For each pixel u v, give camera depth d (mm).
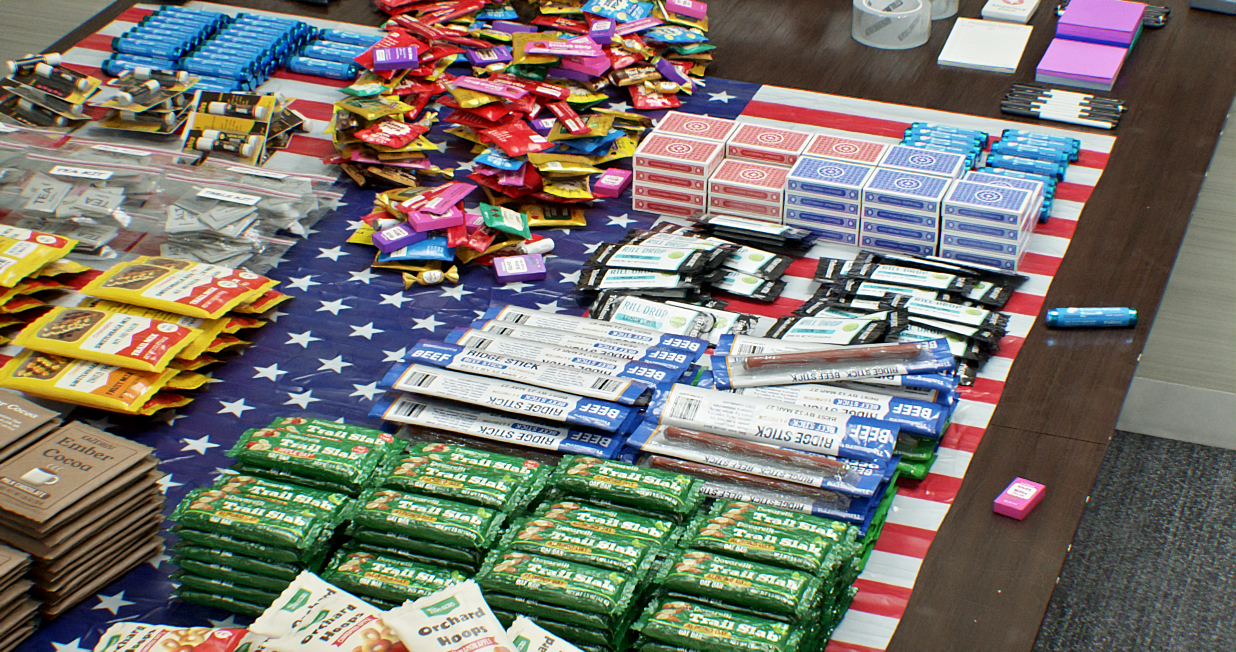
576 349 2831
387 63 3449
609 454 2609
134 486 2499
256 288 2957
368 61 3472
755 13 3865
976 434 2806
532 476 2548
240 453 2545
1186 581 4257
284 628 2318
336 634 2260
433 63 3533
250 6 3835
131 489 2494
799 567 2398
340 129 3290
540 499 2554
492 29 3729
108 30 3738
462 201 3173
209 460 2717
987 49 3751
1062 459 2766
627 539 2421
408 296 3049
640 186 3247
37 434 2544
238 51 3581
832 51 3744
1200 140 3504
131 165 3179
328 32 3703
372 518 2447
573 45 3502
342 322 2989
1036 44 3788
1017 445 2789
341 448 2550
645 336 2902
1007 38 3790
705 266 3049
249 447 2550
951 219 3139
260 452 2541
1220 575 4275
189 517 2440
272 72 3606
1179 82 3678
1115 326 3032
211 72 3542
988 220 3126
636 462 2622
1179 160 3445
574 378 2701
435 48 3542
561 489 2519
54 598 2450
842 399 2745
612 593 2350
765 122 3516
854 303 3019
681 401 2673
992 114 3561
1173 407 4637
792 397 2751
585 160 3256
